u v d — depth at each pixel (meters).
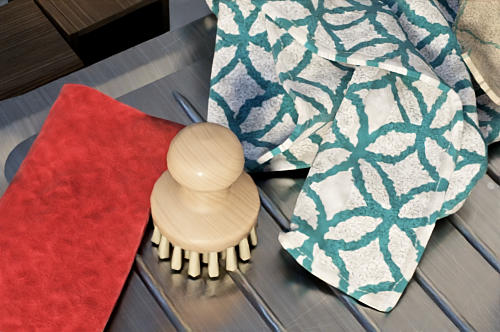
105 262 0.597
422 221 0.603
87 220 0.614
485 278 0.607
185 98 0.688
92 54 0.990
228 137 0.558
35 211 0.612
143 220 0.612
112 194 0.627
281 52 0.647
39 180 0.630
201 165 0.547
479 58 0.702
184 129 0.563
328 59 0.656
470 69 0.660
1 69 0.844
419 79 0.654
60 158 0.640
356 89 0.633
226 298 0.594
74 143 0.644
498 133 0.655
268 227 0.626
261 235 0.622
